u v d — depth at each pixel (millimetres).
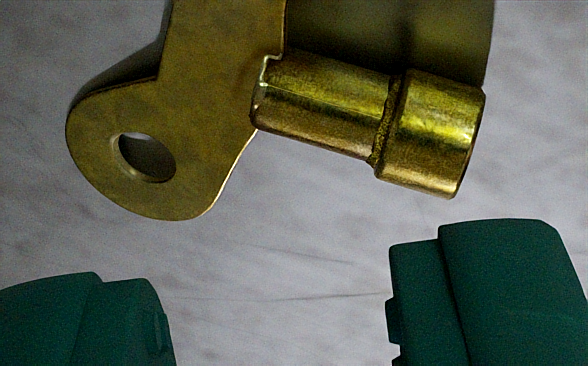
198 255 207
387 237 200
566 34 171
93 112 188
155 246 207
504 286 93
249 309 214
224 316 216
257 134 189
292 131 173
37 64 185
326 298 211
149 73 184
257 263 207
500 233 100
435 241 102
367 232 200
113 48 182
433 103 171
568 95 178
